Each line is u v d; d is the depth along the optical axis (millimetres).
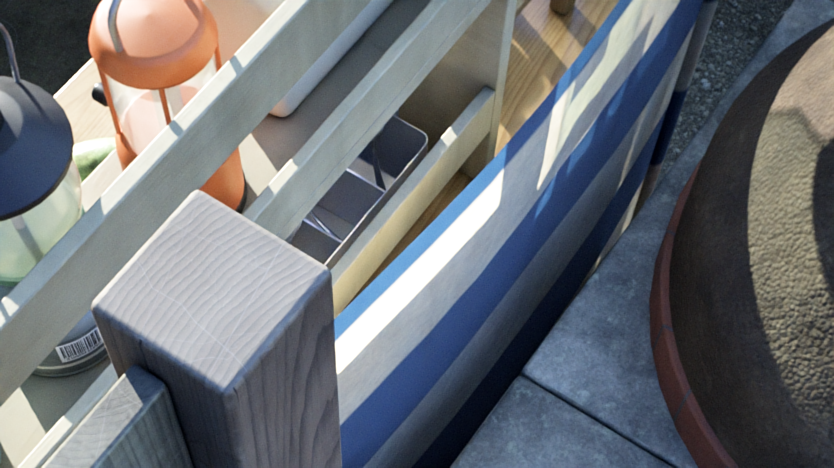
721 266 1258
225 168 975
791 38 1634
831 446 1186
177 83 865
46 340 814
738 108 1336
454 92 1360
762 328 1214
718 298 1259
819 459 1201
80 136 1490
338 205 1425
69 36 2641
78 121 1498
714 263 1267
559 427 1413
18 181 783
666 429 1413
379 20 1127
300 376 537
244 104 866
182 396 510
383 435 1465
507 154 1217
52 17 2661
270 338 488
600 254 2023
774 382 1210
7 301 769
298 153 1008
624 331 1461
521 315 1717
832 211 1150
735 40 2652
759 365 1221
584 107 1377
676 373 1374
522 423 1414
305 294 496
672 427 1414
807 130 1200
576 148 1459
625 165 1799
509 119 1505
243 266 500
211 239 505
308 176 1026
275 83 888
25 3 2675
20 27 2649
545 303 1813
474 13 1142
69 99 1511
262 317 491
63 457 490
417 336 1325
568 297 1953
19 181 783
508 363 1811
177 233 506
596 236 1895
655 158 2031
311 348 529
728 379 1266
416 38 1059
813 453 1203
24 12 2665
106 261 824
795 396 1197
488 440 1406
